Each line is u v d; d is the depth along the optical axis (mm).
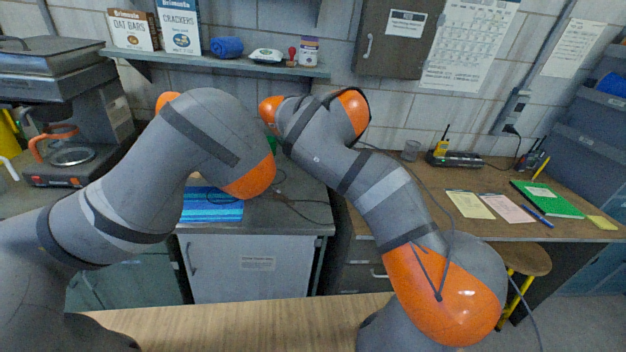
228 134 397
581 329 1645
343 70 1244
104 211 360
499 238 995
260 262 1065
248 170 431
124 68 1157
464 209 1106
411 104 1373
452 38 1199
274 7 1075
